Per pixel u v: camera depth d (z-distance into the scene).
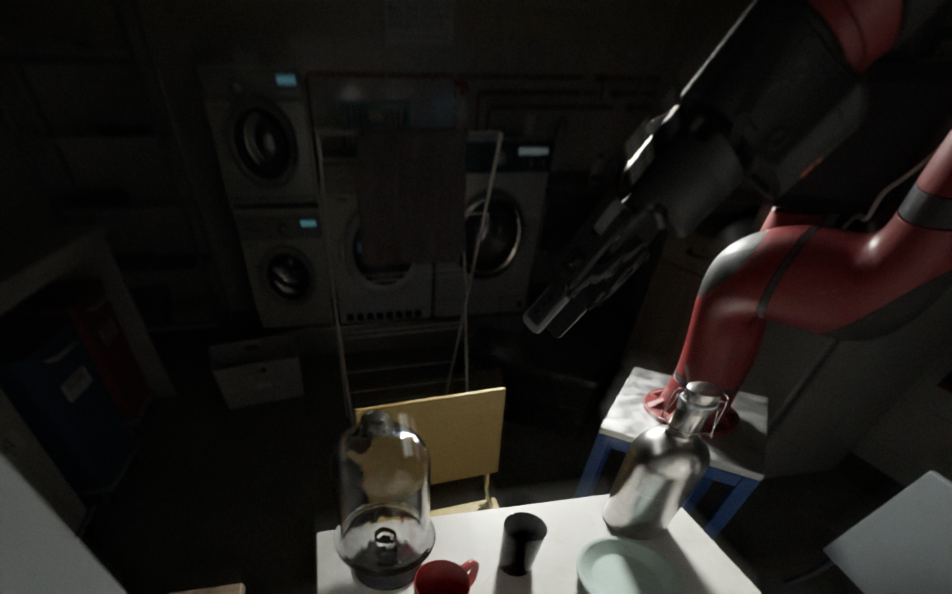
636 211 0.308
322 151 2.558
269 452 2.159
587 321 3.500
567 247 0.319
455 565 0.597
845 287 0.599
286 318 2.785
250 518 1.811
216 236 2.979
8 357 1.682
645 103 2.888
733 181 0.295
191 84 2.444
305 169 2.262
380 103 2.218
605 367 2.099
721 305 0.750
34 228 1.863
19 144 2.217
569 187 3.075
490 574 0.682
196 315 2.978
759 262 0.662
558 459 2.121
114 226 2.837
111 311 2.031
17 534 0.380
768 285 0.662
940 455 1.686
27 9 2.157
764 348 1.770
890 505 0.838
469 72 2.620
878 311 0.589
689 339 0.862
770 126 0.265
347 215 2.443
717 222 1.995
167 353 3.027
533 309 0.364
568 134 2.932
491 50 2.569
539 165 2.437
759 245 0.663
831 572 1.607
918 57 0.549
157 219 2.852
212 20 2.291
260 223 2.391
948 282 0.547
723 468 0.842
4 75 2.235
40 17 2.182
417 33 2.459
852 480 1.993
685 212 0.305
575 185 3.052
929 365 1.668
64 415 1.530
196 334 3.282
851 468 1.990
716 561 0.702
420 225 1.428
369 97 2.618
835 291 0.609
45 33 2.221
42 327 1.624
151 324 2.981
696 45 2.496
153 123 2.251
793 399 1.710
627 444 0.922
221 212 2.888
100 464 1.719
